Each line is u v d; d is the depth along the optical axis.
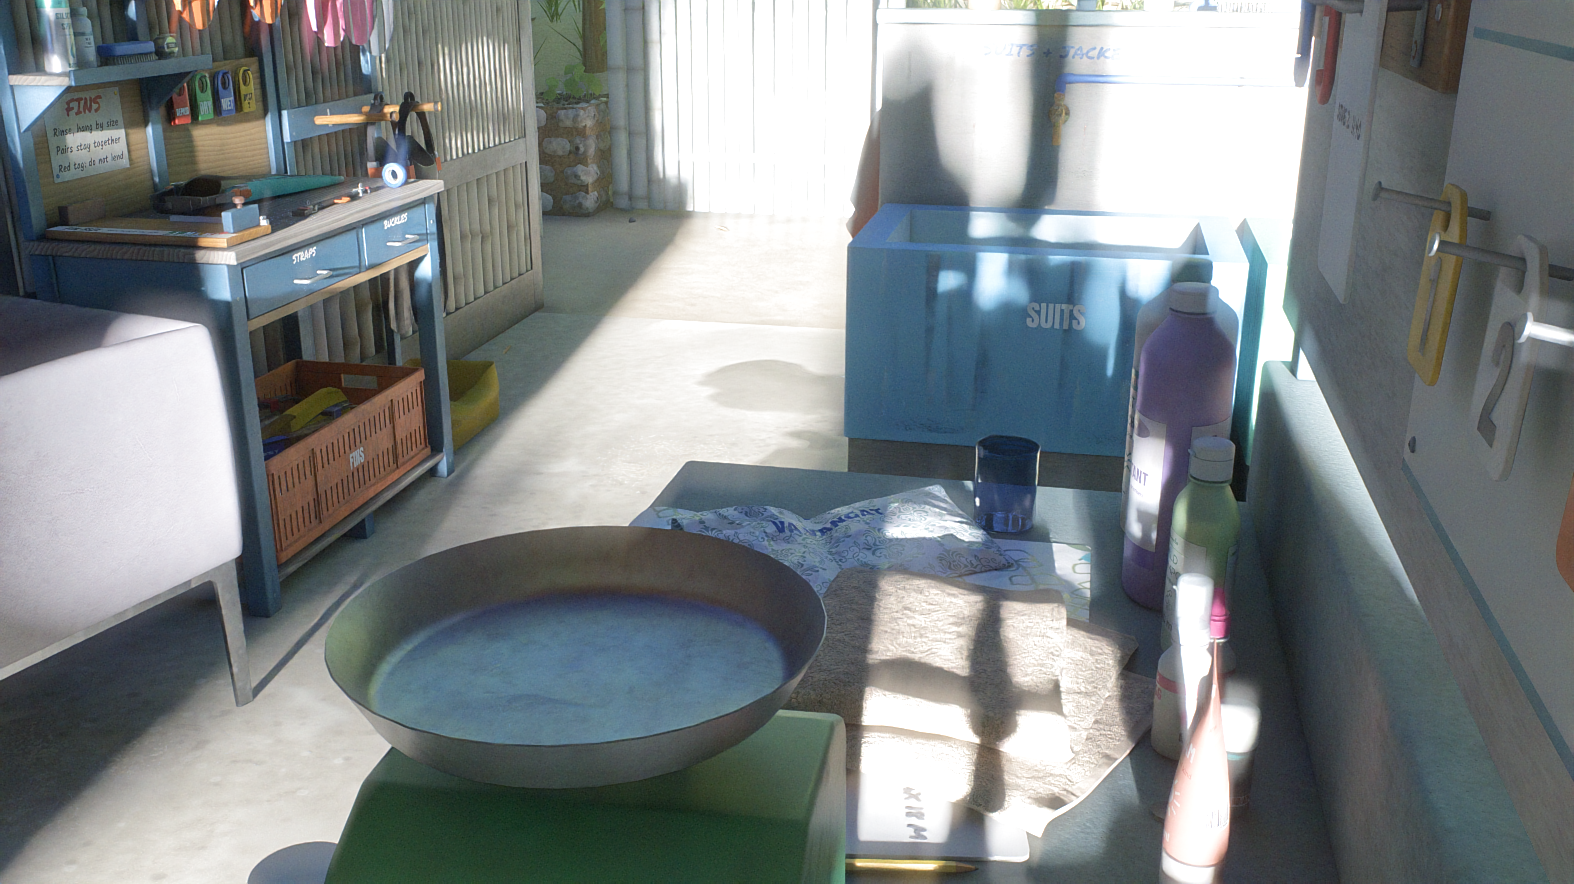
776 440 4.141
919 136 3.854
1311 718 0.923
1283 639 1.066
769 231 7.211
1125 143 3.748
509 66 5.187
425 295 3.681
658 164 7.559
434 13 4.600
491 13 5.023
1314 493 0.995
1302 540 1.011
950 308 3.350
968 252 3.299
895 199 3.921
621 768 0.508
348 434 3.360
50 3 2.746
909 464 3.505
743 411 4.400
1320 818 0.866
